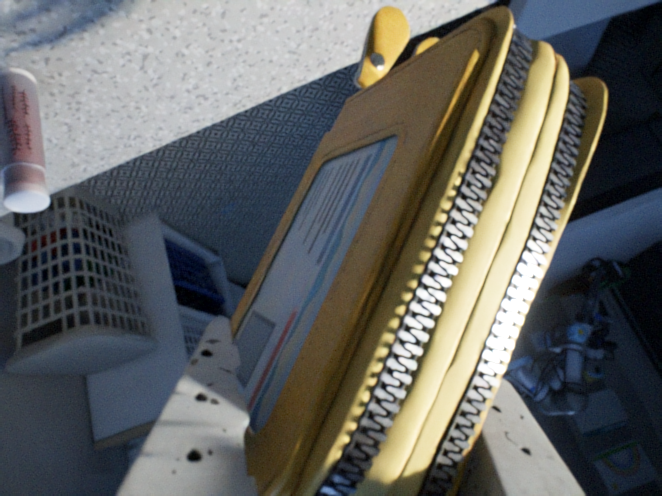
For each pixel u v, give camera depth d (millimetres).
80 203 1738
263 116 1711
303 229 104
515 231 72
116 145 268
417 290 65
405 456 65
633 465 2559
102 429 1795
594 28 1479
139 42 211
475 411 70
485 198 70
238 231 2530
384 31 140
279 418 68
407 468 65
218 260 2628
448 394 67
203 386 66
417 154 72
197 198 2083
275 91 269
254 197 2244
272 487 61
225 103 265
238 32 223
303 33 237
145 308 1916
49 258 1554
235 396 66
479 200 70
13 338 1638
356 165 95
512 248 72
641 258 1950
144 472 50
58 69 210
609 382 2707
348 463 61
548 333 1590
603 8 1059
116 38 205
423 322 65
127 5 193
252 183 2119
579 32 1472
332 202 96
